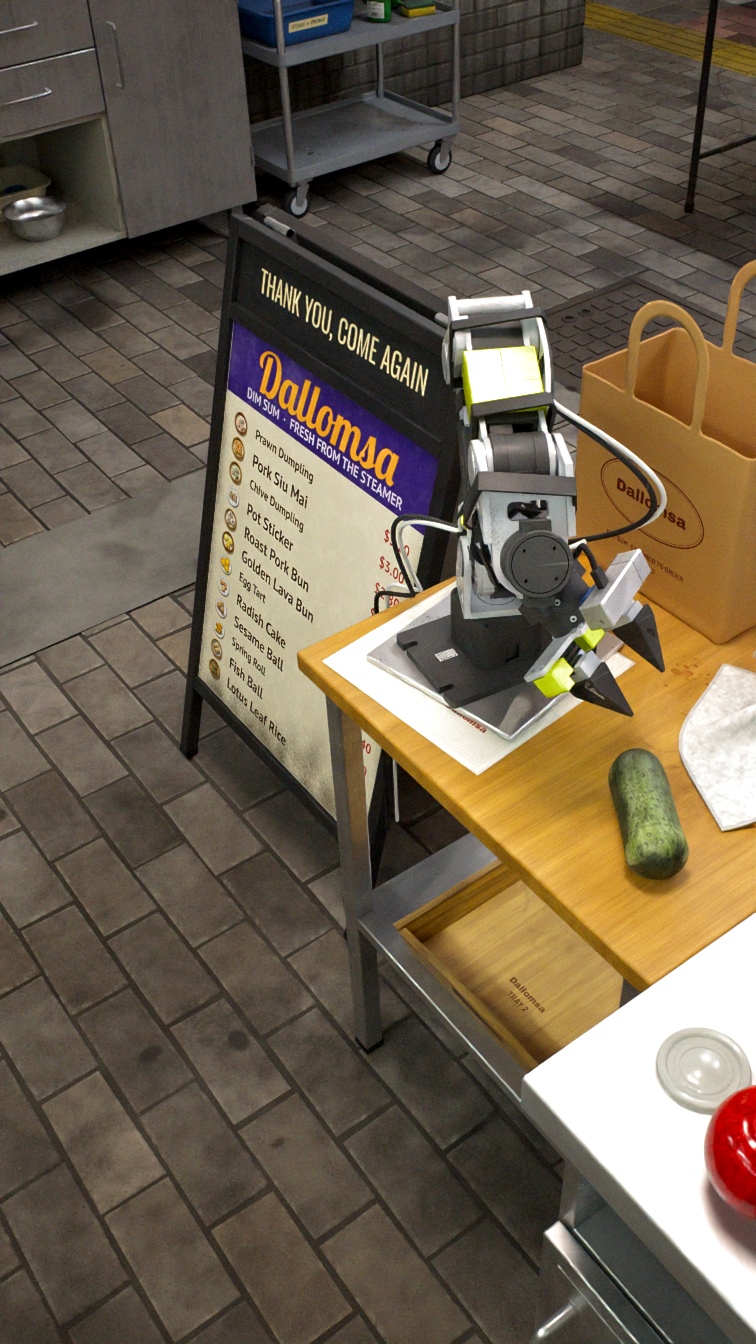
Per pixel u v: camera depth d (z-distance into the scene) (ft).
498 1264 5.477
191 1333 5.326
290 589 6.481
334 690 4.529
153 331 12.140
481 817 4.039
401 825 7.370
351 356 5.664
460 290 12.495
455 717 4.378
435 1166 5.815
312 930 6.827
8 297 12.816
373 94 15.333
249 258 6.143
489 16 16.280
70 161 12.980
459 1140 5.914
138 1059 6.294
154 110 12.129
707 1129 2.745
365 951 5.737
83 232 12.712
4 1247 5.617
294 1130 5.977
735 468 4.162
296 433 6.131
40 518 9.866
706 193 14.037
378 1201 5.714
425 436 5.320
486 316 3.932
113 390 11.307
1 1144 5.988
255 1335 5.304
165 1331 5.336
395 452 5.550
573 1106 2.967
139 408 11.065
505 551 3.592
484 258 13.028
